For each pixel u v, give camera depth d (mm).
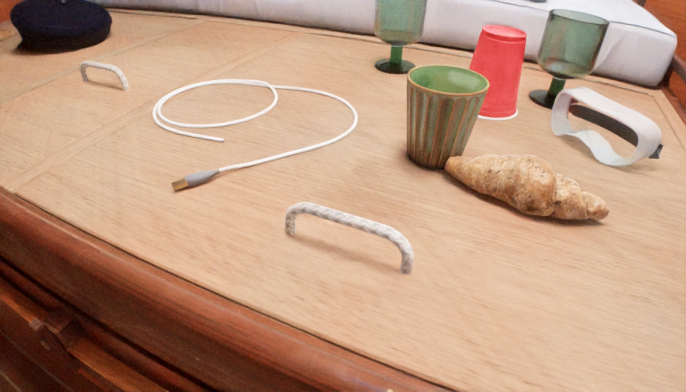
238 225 349
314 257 320
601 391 229
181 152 447
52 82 630
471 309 283
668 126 556
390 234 291
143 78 639
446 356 252
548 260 324
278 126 505
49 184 390
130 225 344
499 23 736
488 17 738
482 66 514
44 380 640
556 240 344
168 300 200
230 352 187
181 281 295
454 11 758
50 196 373
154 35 860
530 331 267
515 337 263
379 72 680
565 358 249
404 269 305
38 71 678
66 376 483
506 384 235
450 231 351
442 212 372
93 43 799
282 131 495
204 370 225
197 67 682
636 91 665
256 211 366
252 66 688
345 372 172
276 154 449
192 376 246
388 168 432
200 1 983
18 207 256
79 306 277
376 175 420
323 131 498
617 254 330
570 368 243
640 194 406
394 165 437
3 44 857
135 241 328
